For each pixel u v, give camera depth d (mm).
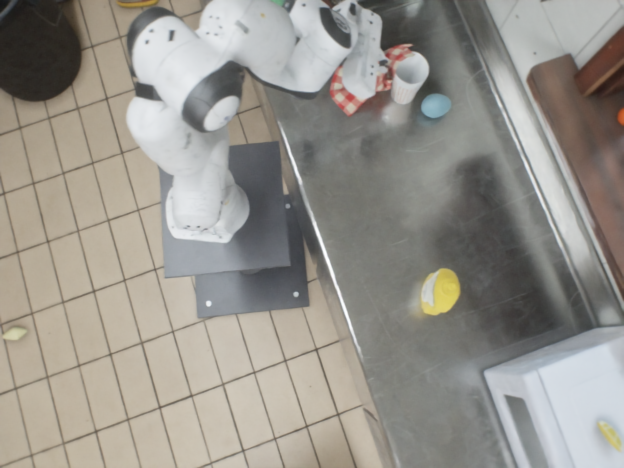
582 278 1376
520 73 1387
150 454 2108
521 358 1305
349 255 1409
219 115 850
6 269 2247
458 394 1342
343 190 1443
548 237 1422
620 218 1094
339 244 1415
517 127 1453
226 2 859
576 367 1095
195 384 2162
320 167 1455
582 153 1121
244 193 1518
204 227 1156
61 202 2306
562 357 1123
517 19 1323
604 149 1123
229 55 868
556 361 1103
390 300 1387
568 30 1152
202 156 1038
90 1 2495
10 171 2331
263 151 1552
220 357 2184
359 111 1488
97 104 2395
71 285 2236
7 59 2014
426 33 1536
